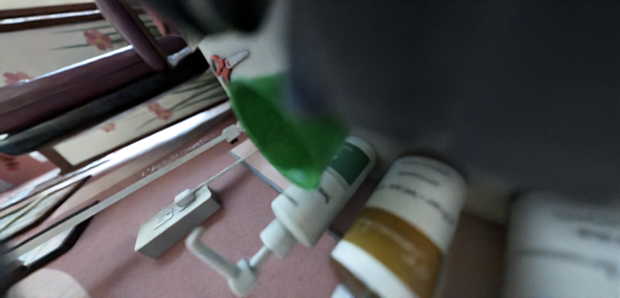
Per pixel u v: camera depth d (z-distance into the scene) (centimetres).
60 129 51.1
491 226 13.5
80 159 98.5
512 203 10.4
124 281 23.1
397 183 11.9
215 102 140.8
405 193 10.9
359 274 8.1
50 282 28.0
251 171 36.3
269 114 13.1
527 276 7.2
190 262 22.2
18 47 79.7
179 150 73.9
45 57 85.9
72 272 28.3
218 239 23.9
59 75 49.9
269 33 18.7
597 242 6.6
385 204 10.8
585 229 7.0
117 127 108.0
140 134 113.6
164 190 43.9
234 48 26.6
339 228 17.6
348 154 17.0
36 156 173.9
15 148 46.9
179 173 50.6
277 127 13.9
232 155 45.7
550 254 7.1
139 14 101.6
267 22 17.9
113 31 97.8
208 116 135.3
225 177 38.8
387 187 12.1
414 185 11.2
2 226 58.8
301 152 13.7
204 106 136.1
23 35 79.2
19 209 75.1
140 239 24.5
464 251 12.8
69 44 89.3
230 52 28.4
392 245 8.7
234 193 32.2
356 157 16.9
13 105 45.4
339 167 15.9
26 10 77.5
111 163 101.5
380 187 12.9
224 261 11.2
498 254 12.0
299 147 14.0
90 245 33.5
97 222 41.0
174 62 59.2
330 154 8.7
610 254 6.2
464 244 13.1
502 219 13.1
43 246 38.0
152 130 116.7
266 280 17.2
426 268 8.2
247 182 34.0
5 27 75.1
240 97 10.3
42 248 37.4
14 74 82.0
